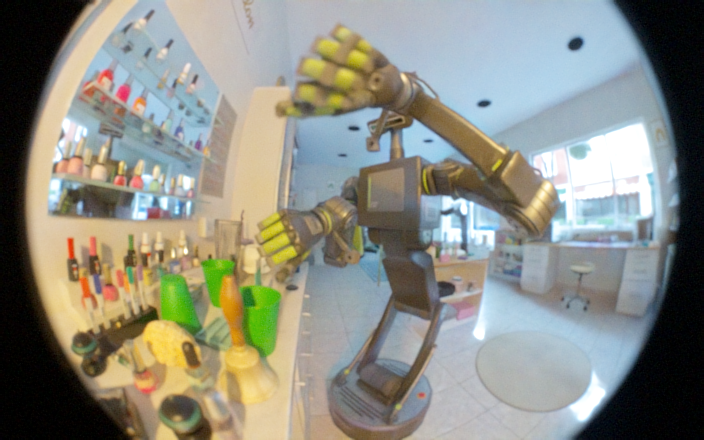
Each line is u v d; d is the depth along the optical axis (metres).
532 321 1.113
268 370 0.165
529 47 1.043
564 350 0.519
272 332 0.218
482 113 2.645
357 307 2.070
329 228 0.357
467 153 0.237
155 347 0.098
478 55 1.478
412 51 1.678
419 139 4.157
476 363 0.854
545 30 0.725
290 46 1.648
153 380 0.063
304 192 6.629
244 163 0.999
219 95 0.654
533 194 0.194
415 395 0.538
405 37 1.488
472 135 0.225
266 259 0.245
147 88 0.222
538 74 1.338
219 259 0.381
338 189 6.875
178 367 0.115
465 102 2.463
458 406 0.523
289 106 0.151
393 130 0.710
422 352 0.592
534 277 1.752
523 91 1.766
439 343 1.228
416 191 0.560
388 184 0.644
